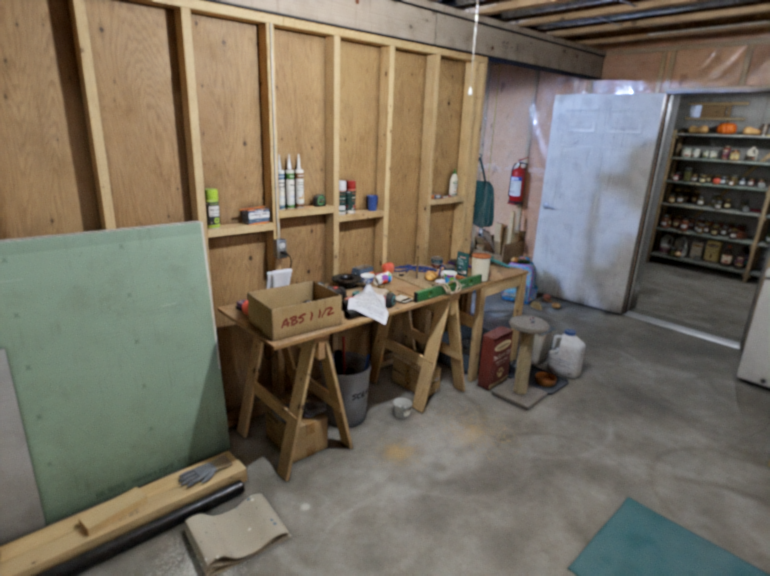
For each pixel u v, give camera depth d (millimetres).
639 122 4264
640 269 4771
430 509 2225
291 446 2334
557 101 4706
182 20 2078
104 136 2071
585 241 4800
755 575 1944
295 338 2160
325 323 2270
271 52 2364
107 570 1866
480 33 3291
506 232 5559
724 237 6097
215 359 2457
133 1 2007
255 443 2637
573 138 4675
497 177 5559
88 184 2077
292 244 2842
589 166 4628
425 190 3384
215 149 2400
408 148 3261
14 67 1820
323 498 2267
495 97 5398
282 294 2392
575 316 4650
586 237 4786
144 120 2158
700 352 3967
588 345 4020
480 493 2334
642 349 3983
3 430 1897
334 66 2627
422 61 3148
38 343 1943
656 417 3023
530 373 3508
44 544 1880
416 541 2050
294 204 2720
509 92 5248
